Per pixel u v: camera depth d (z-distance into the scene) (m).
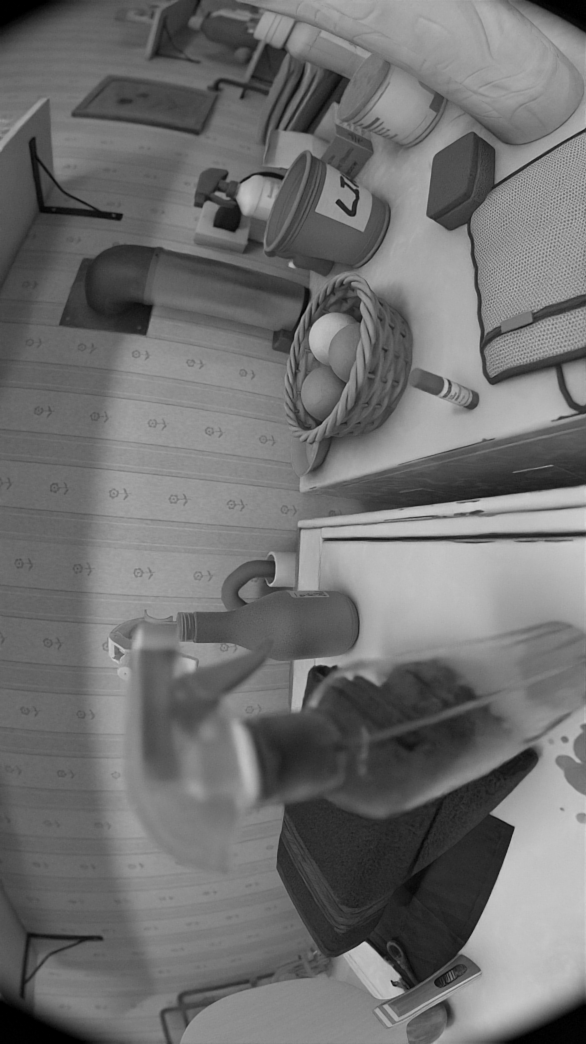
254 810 0.606
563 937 0.095
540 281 0.191
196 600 0.603
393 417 0.370
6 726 0.438
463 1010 0.109
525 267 0.198
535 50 0.088
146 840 0.507
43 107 0.288
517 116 0.151
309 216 0.349
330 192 0.332
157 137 0.601
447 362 0.298
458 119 0.243
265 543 0.663
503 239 0.213
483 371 0.254
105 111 0.520
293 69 0.418
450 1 0.069
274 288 0.565
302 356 0.469
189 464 0.615
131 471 0.572
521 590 0.216
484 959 0.131
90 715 0.506
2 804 0.403
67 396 0.530
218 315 0.585
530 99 0.129
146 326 0.589
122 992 0.362
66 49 0.442
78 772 0.480
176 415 0.610
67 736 0.483
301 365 0.473
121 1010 0.299
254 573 0.579
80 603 0.522
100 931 0.411
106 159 0.548
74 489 0.531
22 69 0.392
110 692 0.526
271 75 0.780
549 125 0.146
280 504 0.680
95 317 0.548
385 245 0.391
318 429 0.371
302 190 0.318
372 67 0.229
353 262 0.438
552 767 0.163
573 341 0.173
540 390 0.211
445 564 0.286
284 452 0.691
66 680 0.497
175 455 0.605
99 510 0.546
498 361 0.233
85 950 0.377
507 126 0.168
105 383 0.559
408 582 0.326
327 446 0.494
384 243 0.393
